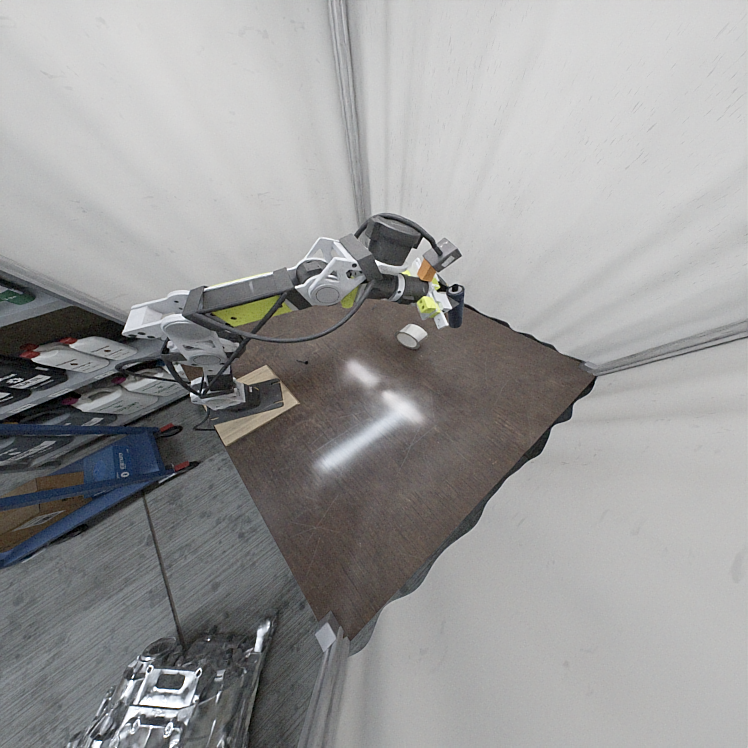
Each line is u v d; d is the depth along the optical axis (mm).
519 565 288
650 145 314
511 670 196
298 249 835
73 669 724
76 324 1015
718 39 238
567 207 425
